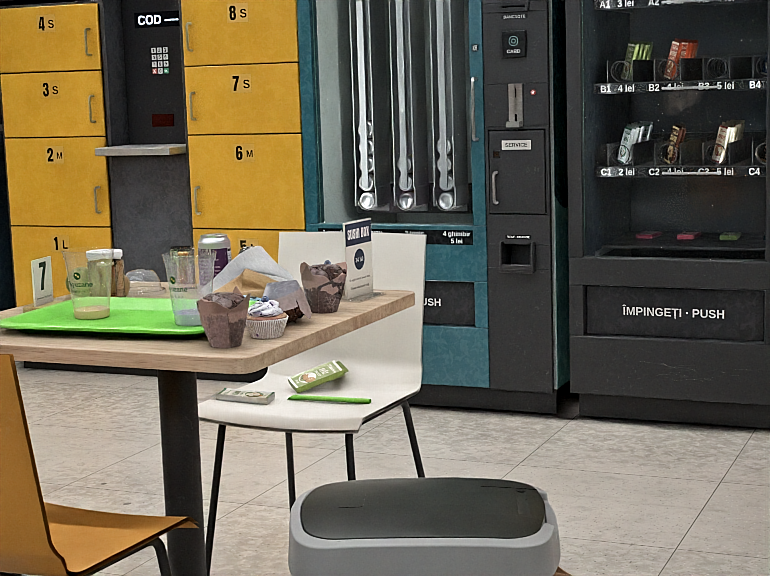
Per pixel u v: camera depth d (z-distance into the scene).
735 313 4.422
